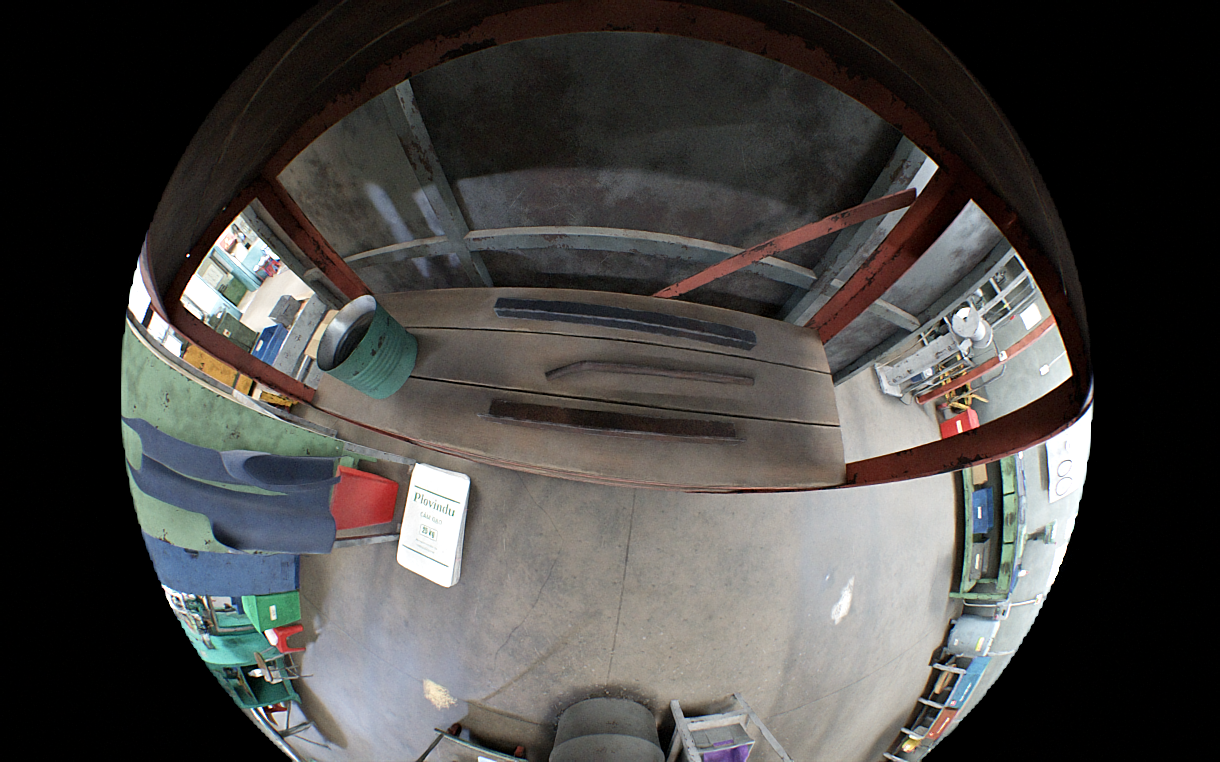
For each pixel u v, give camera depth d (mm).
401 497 1213
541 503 1245
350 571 965
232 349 172
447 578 1005
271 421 427
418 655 803
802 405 405
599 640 948
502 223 465
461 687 746
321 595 828
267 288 2531
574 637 953
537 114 252
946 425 1242
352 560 1001
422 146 255
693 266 528
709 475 361
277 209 187
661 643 933
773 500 1226
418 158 269
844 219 239
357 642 740
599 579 1090
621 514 1227
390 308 507
